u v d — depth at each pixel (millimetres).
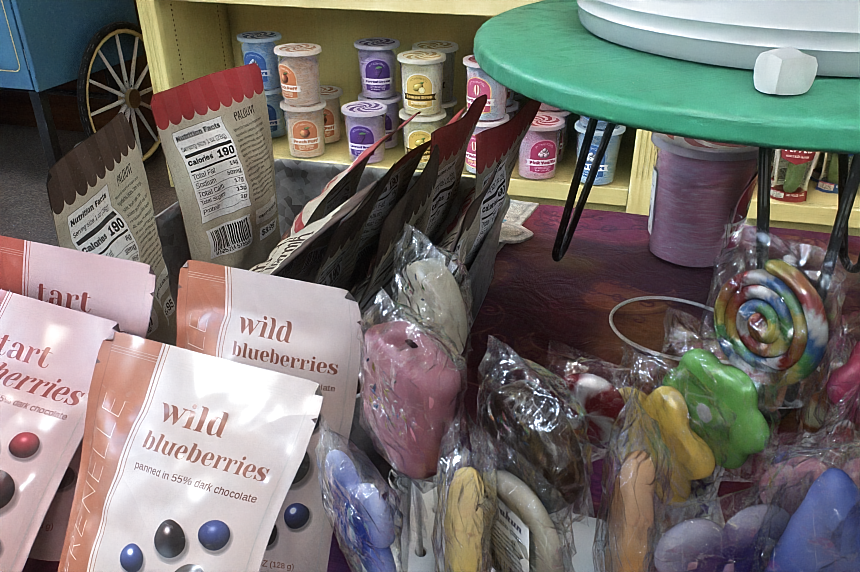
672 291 812
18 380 465
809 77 464
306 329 450
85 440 422
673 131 473
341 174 732
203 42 2200
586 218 974
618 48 593
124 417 410
